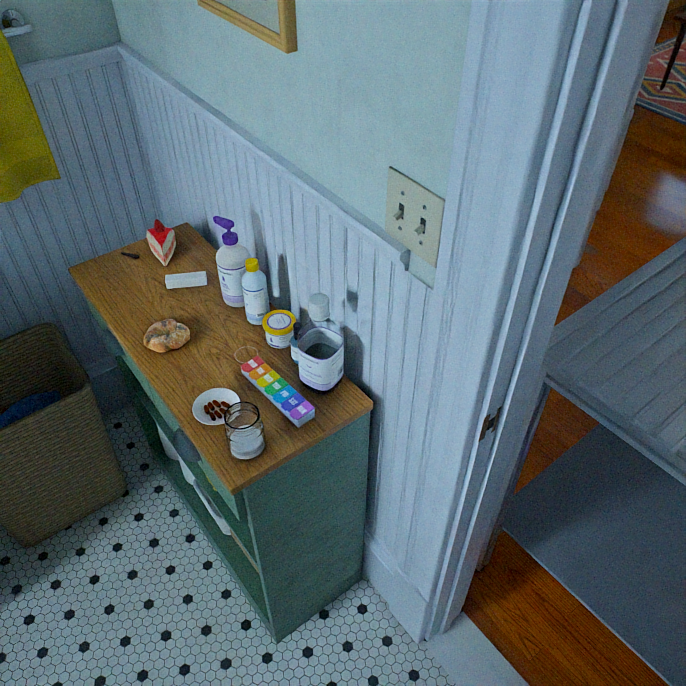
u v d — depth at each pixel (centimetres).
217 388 121.6
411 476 124.8
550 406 223.6
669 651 143.3
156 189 182.6
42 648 165.4
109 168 170.2
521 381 96.5
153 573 179.9
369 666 162.5
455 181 77.5
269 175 120.6
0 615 171.5
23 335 175.5
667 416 105.7
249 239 142.7
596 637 167.8
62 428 163.6
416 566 144.6
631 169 339.8
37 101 149.6
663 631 146.4
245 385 124.6
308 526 137.5
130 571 180.3
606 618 148.5
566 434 215.0
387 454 133.7
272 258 136.9
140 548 185.2
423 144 82.4
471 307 86.7
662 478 175.7
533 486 173.7
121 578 178.8
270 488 118.0
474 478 112.8
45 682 159.6
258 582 169.2
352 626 169.6
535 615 171.9
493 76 66.5
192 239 159.0
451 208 80.3
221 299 142.8
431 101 77.8
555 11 57.1
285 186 117.3
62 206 168.1
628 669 162.2
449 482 113.1
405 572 151.8
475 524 126.4
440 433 108.6
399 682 159.9
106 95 158.7
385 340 112.7
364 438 130.2
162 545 185.9
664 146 357.9
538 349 96.4
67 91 152.4
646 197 320.2
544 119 64.1
